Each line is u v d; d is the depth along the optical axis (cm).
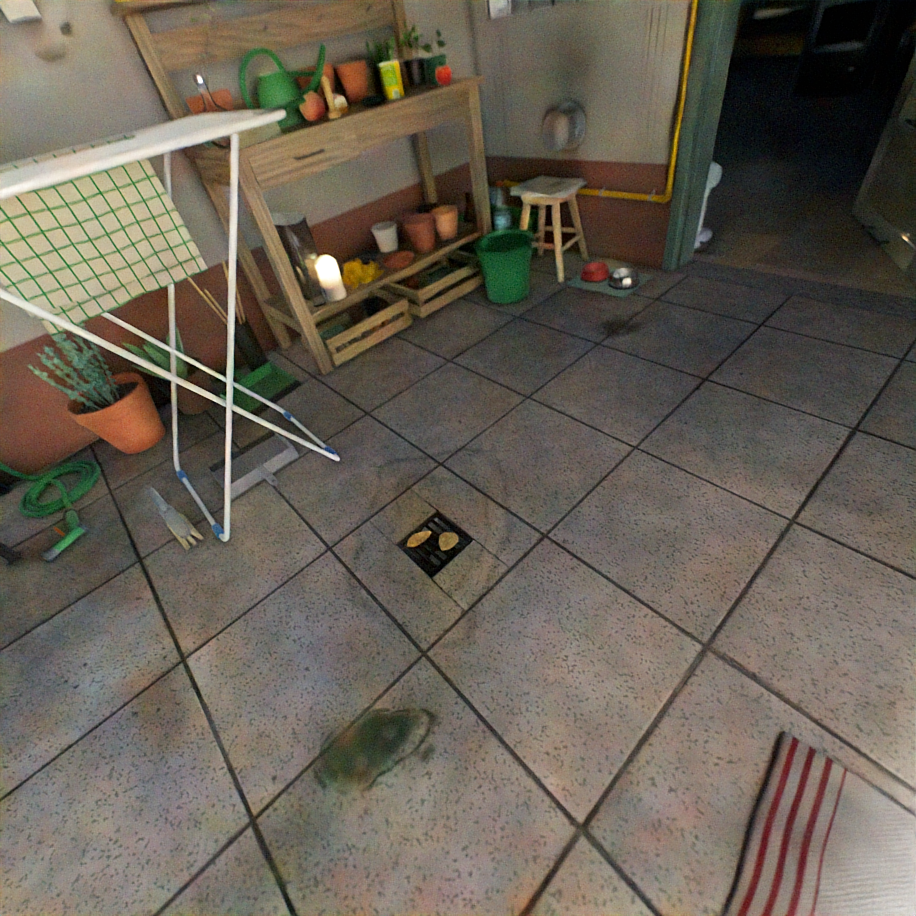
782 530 105.8
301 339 205.8
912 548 97.8
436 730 87.4
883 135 196.0
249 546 128.3
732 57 533.7
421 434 151.4
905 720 77.1
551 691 89.0
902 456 115.0
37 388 161.6
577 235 217.7
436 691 92.5
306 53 172.5
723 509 112.2
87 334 89.0
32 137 135.9
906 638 85.8
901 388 131.8
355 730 89.7
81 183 106.7
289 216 179.9
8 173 93.7
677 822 72.5
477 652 96.8
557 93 198.9
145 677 104.9
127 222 114.8
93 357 168.6
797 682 83.6
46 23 128.6
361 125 156.6
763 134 336.5
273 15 158.4
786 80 459.5
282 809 82.3
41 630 119.1
